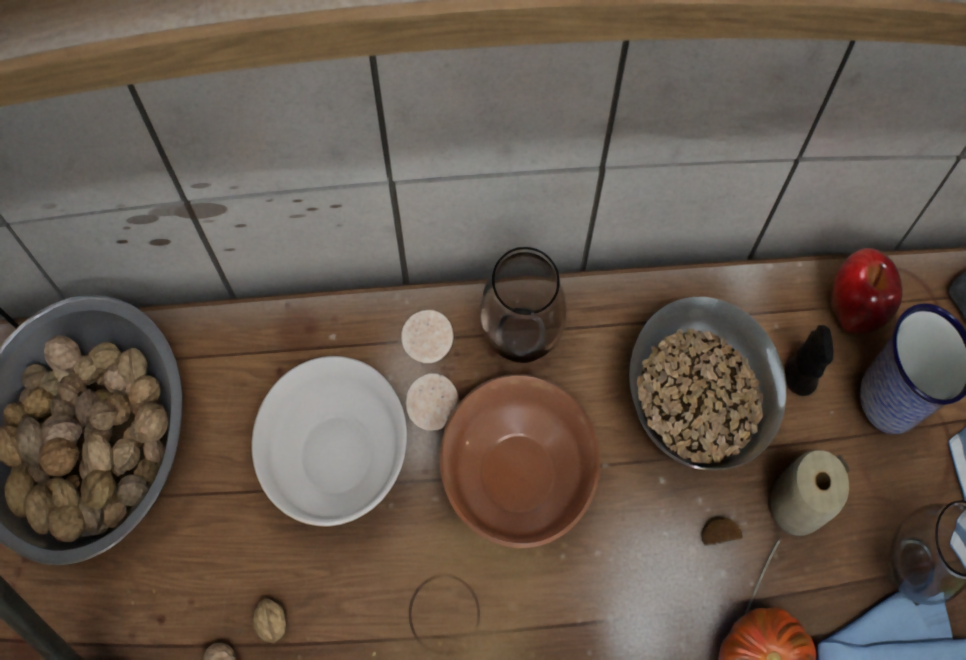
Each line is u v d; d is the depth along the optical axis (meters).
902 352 0.780
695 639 0.716
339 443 0.791
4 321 0.856
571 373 0.825
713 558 0.746
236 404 0.814
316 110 0.648
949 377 0.727
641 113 0.681
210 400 0.816
